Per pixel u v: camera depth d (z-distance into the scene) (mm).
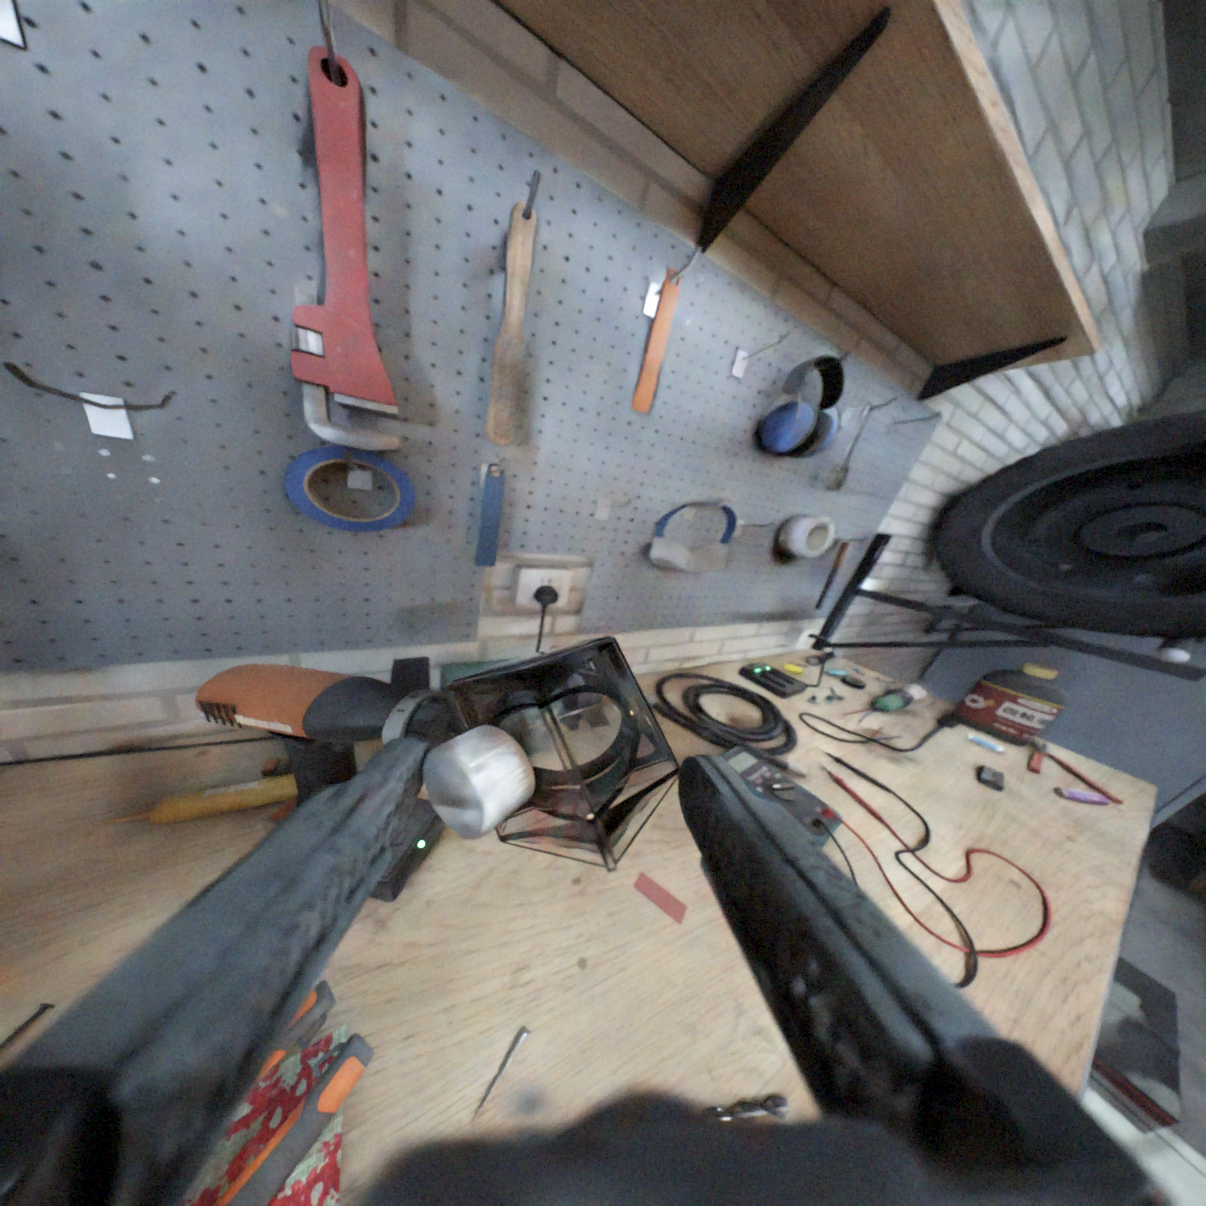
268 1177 158
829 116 326
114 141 229
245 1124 180
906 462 819
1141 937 968
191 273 266
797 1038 53
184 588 350
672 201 398
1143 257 902
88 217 238
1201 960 929
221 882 51
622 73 316
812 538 740
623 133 353
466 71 293
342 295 272
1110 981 301
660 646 771
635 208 368
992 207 389
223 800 330
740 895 73
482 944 266
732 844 79
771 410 572
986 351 655
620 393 451
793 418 515
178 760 388
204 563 348
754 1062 226
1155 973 883
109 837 303
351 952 251
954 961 298
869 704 762
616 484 510
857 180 380
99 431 280
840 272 512
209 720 238
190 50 226
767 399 558
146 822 319
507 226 331
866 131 334
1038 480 848
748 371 519
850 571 946
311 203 275
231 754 406
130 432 287
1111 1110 644
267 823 264
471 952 260
